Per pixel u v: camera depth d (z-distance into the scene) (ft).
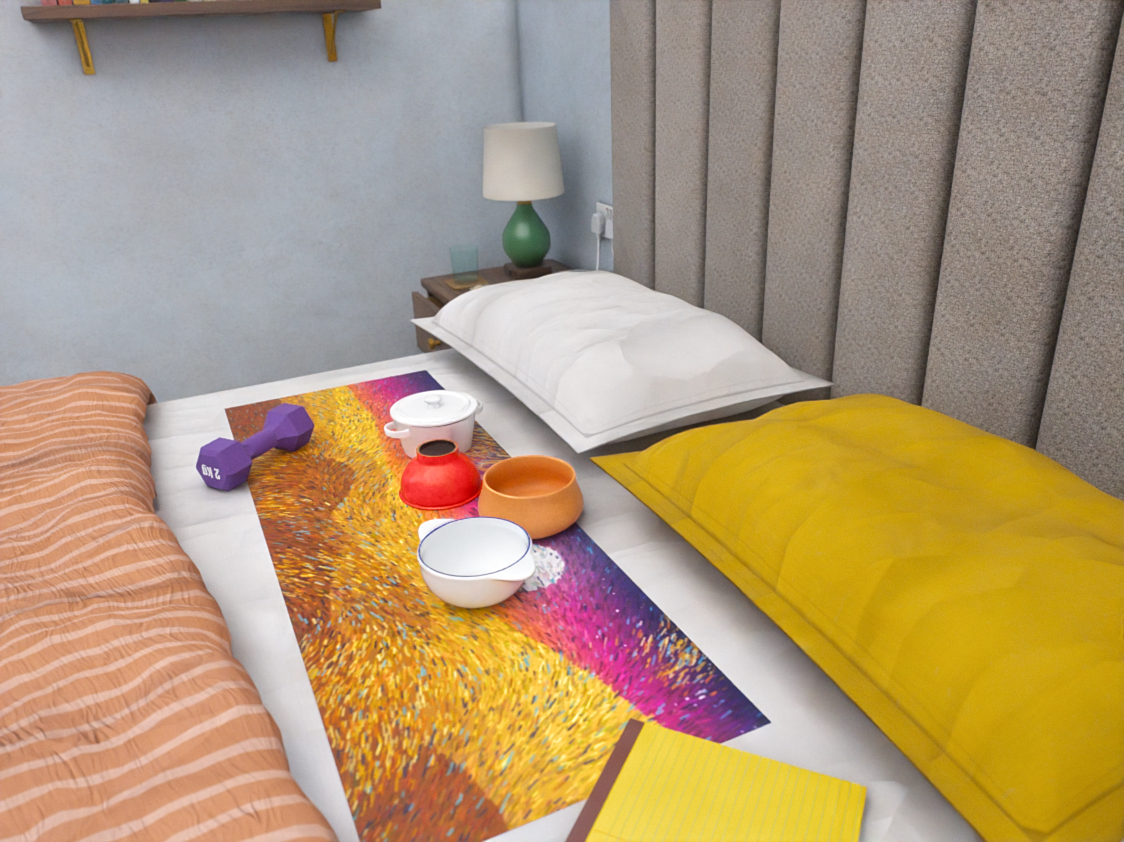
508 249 7.835
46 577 3.162
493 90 8.550
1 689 2.622
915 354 4.157
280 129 7.860
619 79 6.037
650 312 4.736
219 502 4.099
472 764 2.563
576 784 2.480
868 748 2.560
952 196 3.761
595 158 7.542
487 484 3.806
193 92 7.466
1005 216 3.535
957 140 3.756
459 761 2.576
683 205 5.643
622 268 6.568
